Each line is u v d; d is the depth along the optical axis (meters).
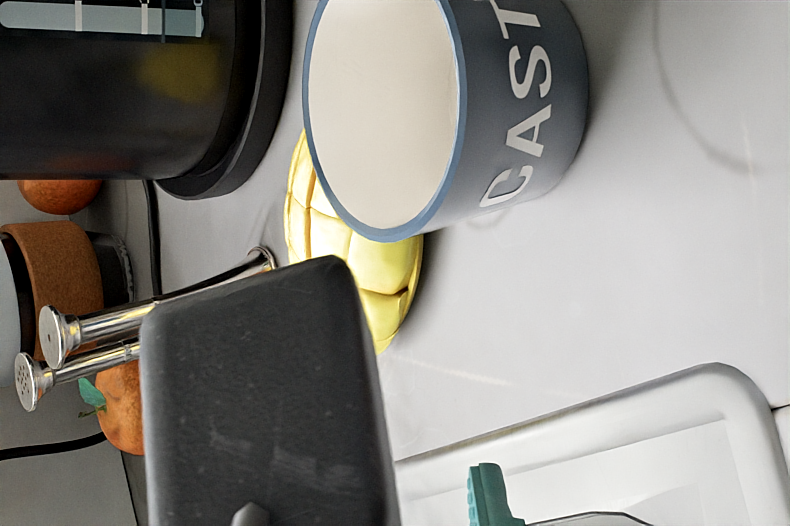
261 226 0.467
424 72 0.335
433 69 0.340
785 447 0.274
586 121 0.313
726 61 0.273
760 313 0.275
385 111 0.319
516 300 0.347
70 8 0.345
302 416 0.072
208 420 0.073
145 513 0.615
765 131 0.267
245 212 0.476
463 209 0.268
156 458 0.072
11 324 0.492
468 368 0.371
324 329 0.074
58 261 0.522
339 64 0.295
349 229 0.361
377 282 0.366
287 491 0.070
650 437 0.308
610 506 0.324
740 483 0.285
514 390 0.354
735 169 0.275
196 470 0.071
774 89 0.263
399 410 0.406
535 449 0.345
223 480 0.071
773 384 0.275
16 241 0.515
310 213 0.374
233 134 0.442
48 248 0.522
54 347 0.364
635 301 0.308
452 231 0.368
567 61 0.292
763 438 0.276
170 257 0.542
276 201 0.454
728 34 0.271
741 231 0.276
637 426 0.310
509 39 0.260
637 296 0.307
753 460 0.279
